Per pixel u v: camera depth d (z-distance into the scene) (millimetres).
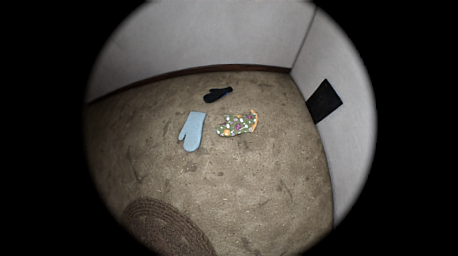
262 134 715
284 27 590
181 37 672
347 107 402
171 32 607
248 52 870
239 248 354
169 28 569
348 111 397
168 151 666
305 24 511
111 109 922
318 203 440
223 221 453
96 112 939
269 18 541
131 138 712
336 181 447
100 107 985
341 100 446
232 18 566
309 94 789
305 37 624
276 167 601
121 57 640
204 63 971
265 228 415
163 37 628
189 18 530
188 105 855
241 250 345
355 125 348
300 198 484
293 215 434
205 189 551
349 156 379
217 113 806
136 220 384
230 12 518
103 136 719
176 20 521
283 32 636
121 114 859
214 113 807
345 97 408
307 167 579
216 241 382
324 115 613
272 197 511
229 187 557
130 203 441
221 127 710
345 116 425
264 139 697
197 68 1006
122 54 616
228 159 641
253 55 899
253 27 632
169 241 350
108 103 999
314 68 650
